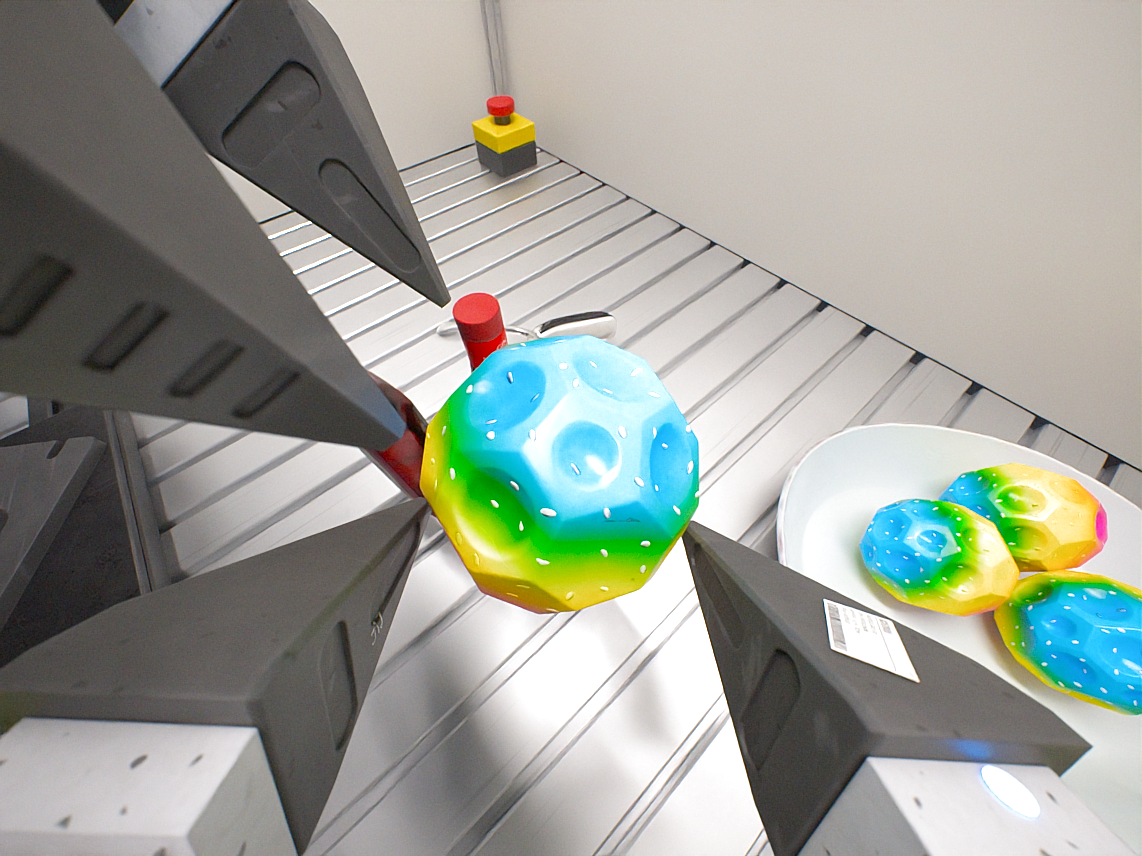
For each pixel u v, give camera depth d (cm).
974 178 27.7
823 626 5.9
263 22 6.7
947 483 28.2
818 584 7.3
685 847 19.4
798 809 5.1
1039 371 30.8
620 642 24.3
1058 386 30.4
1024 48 23.2
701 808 20.1
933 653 5.5
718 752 21.3
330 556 6.4
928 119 27.8
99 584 22.6
